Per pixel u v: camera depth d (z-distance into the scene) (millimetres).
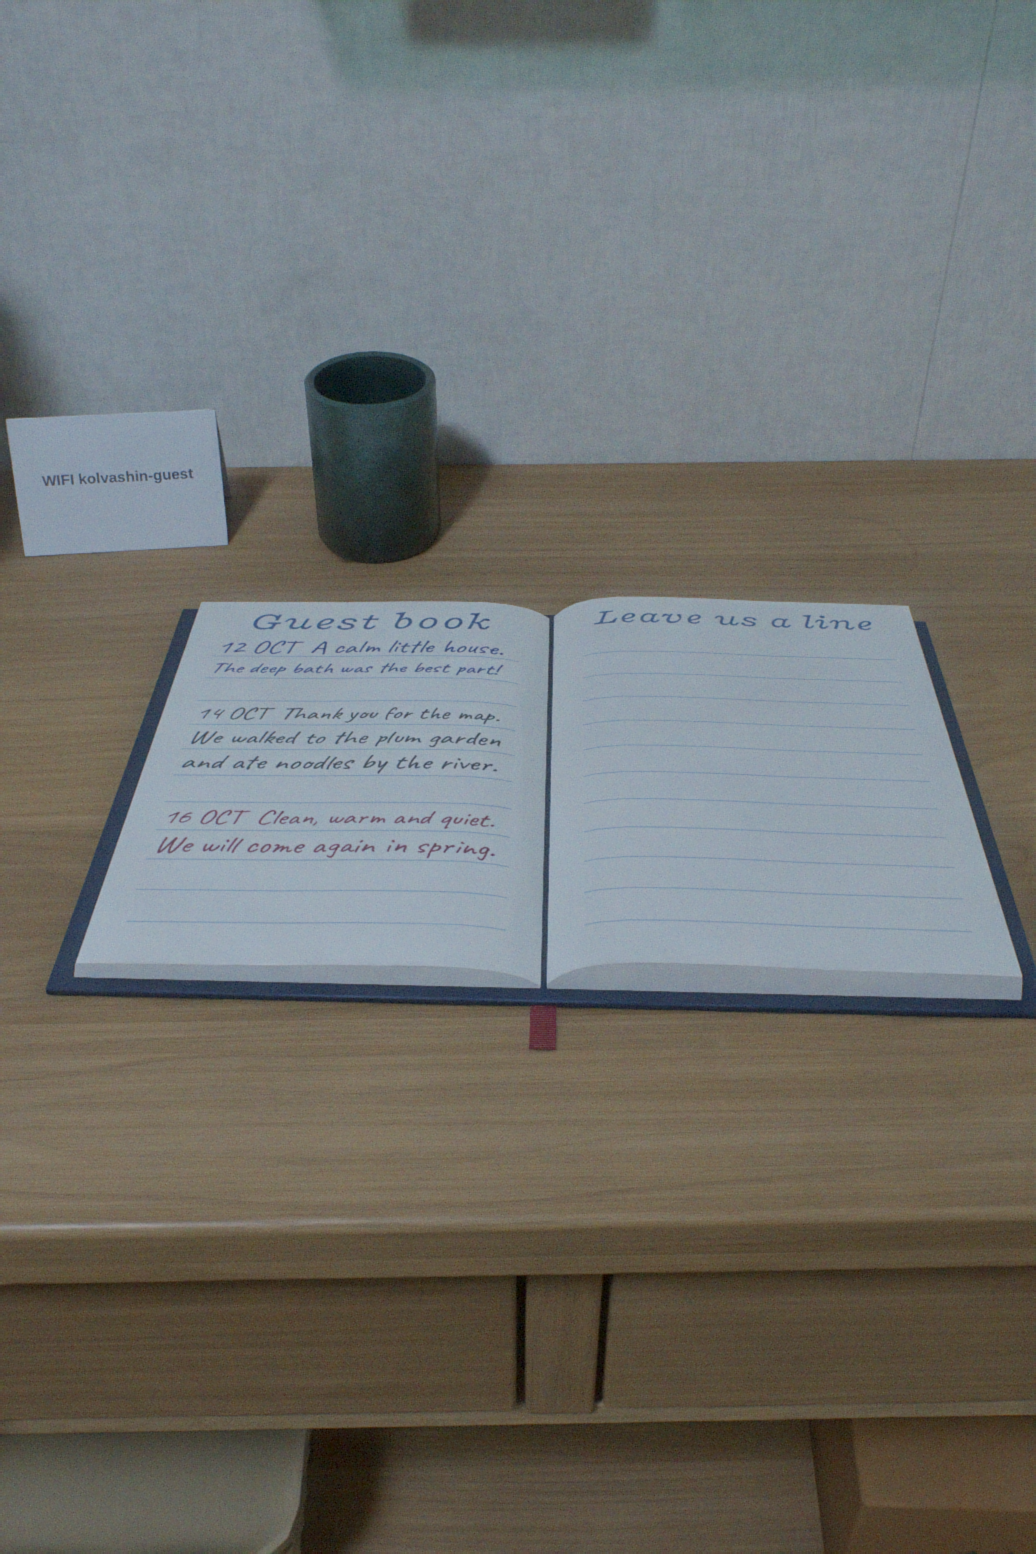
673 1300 477
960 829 511
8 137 641
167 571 664
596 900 484
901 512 702
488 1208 413
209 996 470
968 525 693
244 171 652
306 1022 464
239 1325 482
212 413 663
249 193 658
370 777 536
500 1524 932
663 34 620
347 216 665
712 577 659
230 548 679
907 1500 814
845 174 658
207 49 621
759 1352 498
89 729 577
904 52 626
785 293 692
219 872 500
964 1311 484
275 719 564
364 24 616
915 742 547
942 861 499
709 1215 411
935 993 466
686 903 481
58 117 637
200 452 667
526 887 499
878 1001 466
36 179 653
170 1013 467
